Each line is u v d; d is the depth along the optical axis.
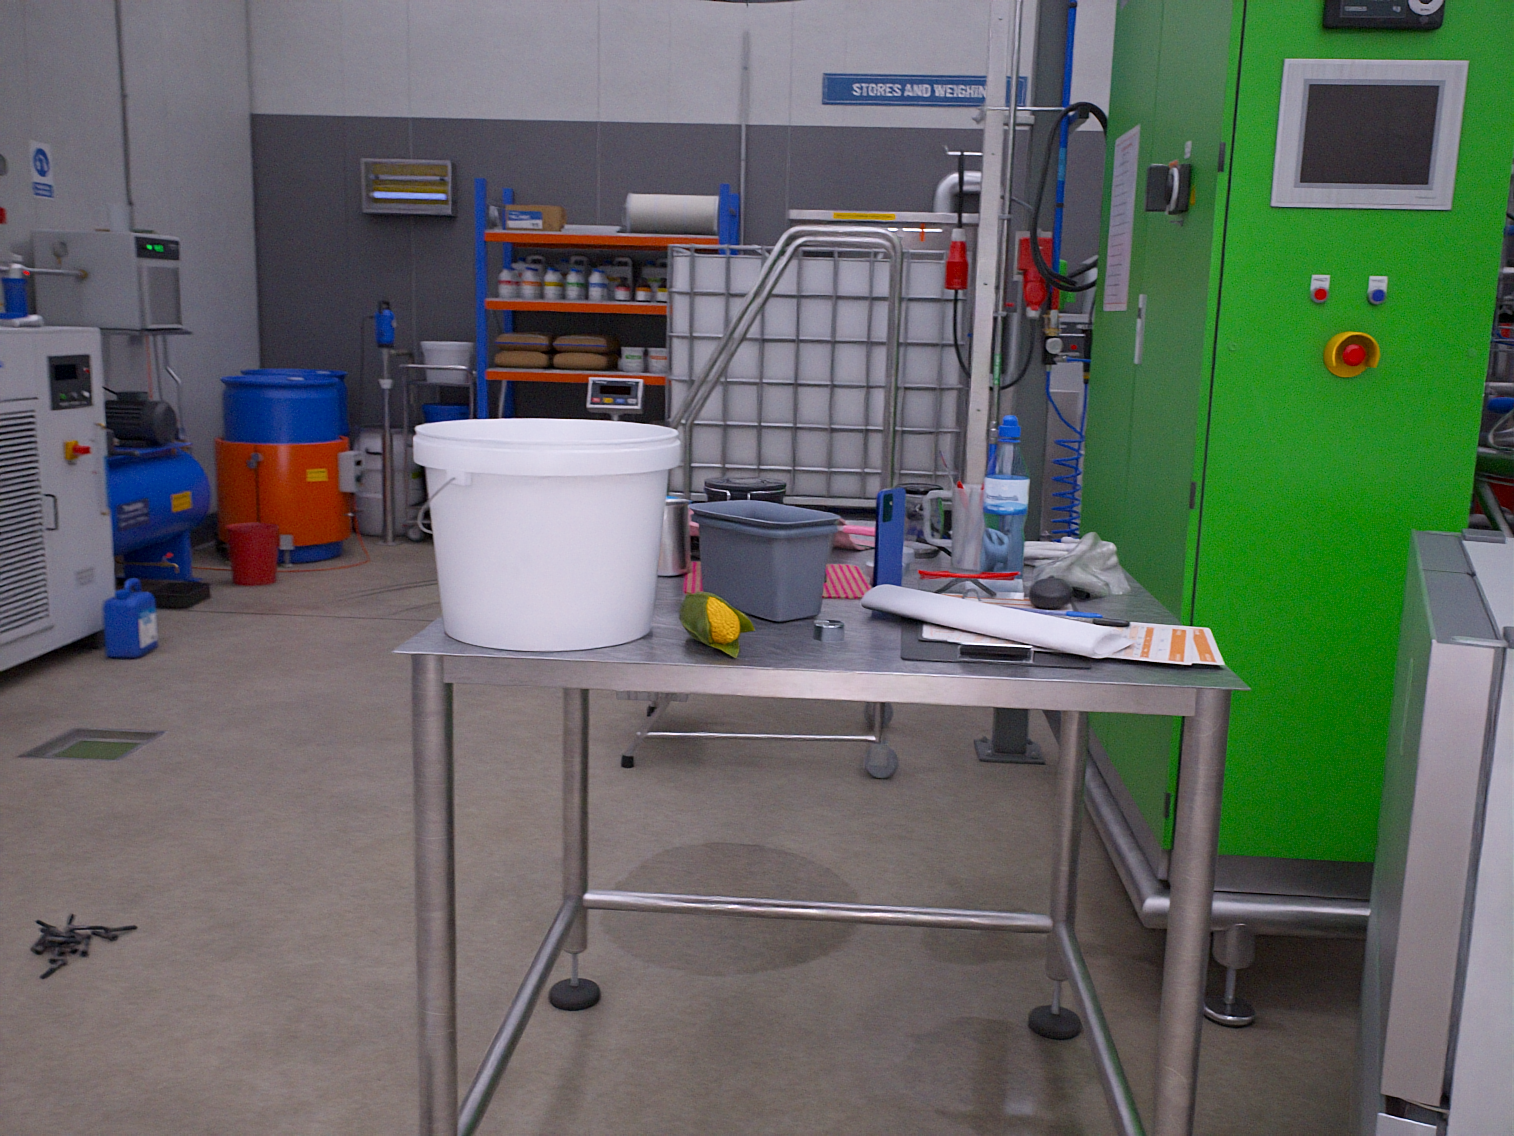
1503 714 1.465
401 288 8.186
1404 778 1.725
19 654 4.764
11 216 5.840
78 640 5.294
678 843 3.527
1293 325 2.491
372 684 4.916
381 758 4.122
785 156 7.909
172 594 6.005
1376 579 2.561
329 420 7.170
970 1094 2.426
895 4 7.726
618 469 1.629
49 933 2.865
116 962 2.823
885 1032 2.626
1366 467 2.527
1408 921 1.533
